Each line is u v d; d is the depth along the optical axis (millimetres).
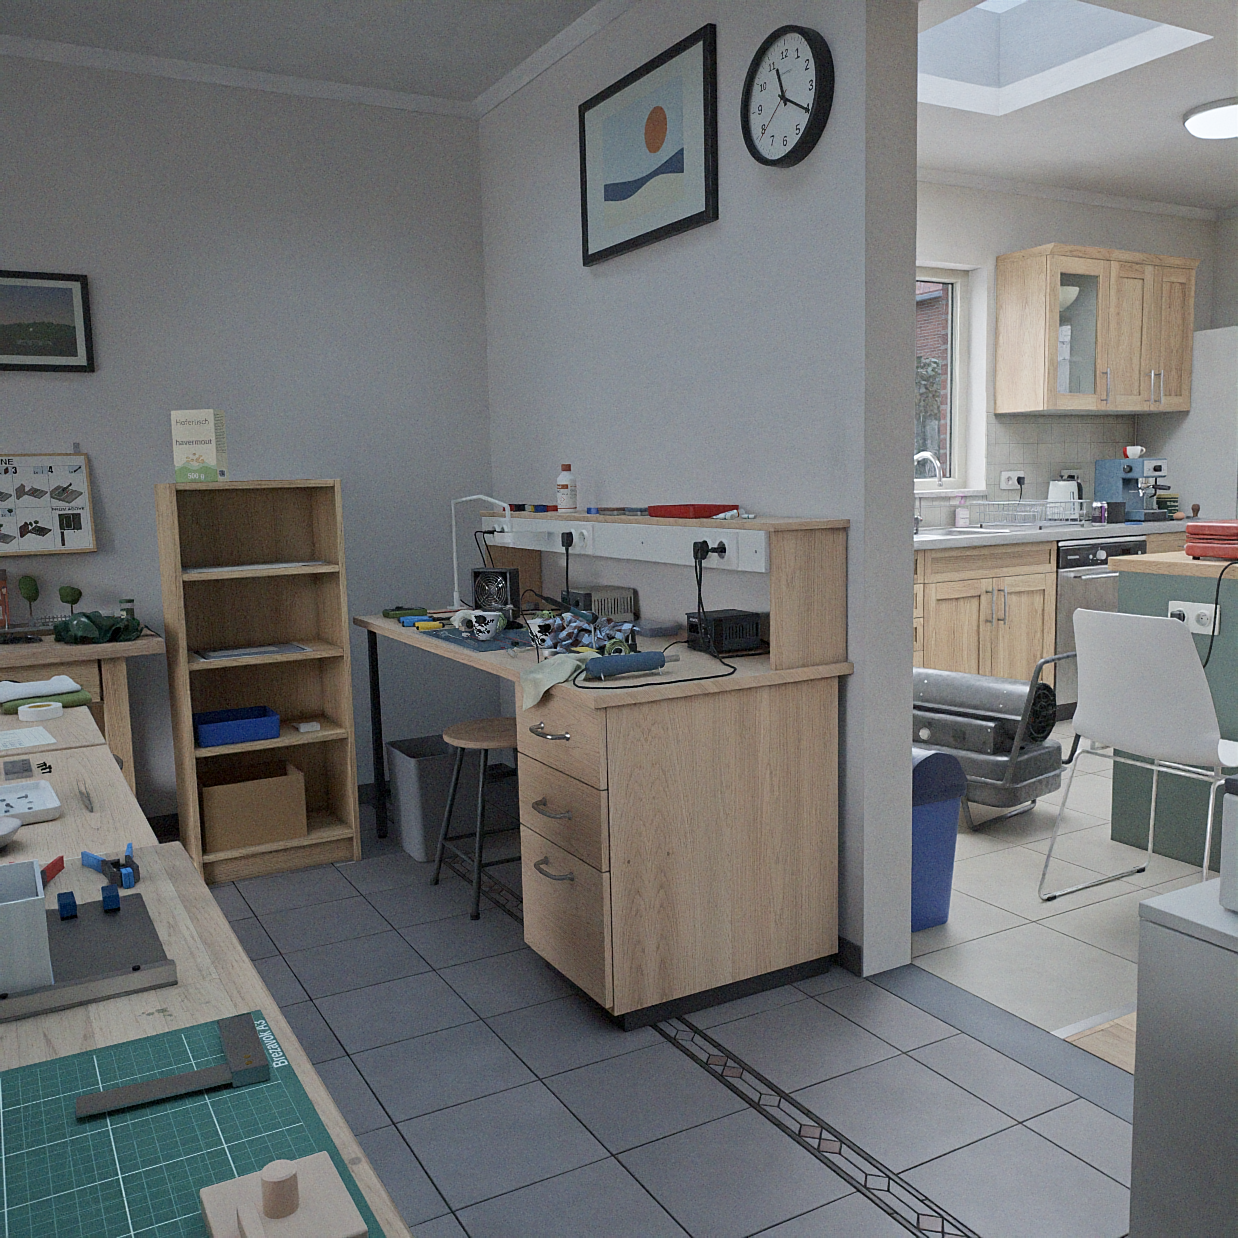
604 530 3168
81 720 1948
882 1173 1956
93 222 3648
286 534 3707
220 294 3855
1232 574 3224
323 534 3638
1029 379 5439
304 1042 2460
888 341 2558
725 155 2917
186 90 3743
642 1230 1821
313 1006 2628
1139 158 5161
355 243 4058
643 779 2416
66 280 3611
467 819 3645
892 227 2532
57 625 3225
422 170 4149
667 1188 1926
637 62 3245
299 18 3378
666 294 3212
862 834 2669
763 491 2894
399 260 4140
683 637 3114
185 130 3753
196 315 3825
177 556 3277
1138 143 4918
